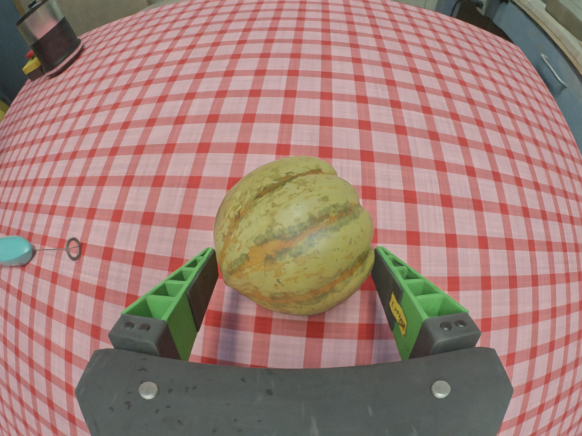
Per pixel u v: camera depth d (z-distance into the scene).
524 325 0.172
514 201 0.217
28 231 0.226
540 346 0.161
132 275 0.206
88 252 0.215
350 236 0.123
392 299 0.116
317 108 0.259
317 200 0.123
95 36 0.394
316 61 0.289
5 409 0.133
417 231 0.211
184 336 0.102
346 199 0.129
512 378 0.155
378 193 0.224
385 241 0.209
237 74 0.285
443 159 0.235
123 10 0.906
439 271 0.198
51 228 0.226
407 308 0.101
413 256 0.204
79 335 0.186
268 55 0.296
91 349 0.182
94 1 0.782
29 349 0.175
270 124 0.254
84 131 0.273
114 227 0.223
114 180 0.241
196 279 0.120
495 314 0.181
